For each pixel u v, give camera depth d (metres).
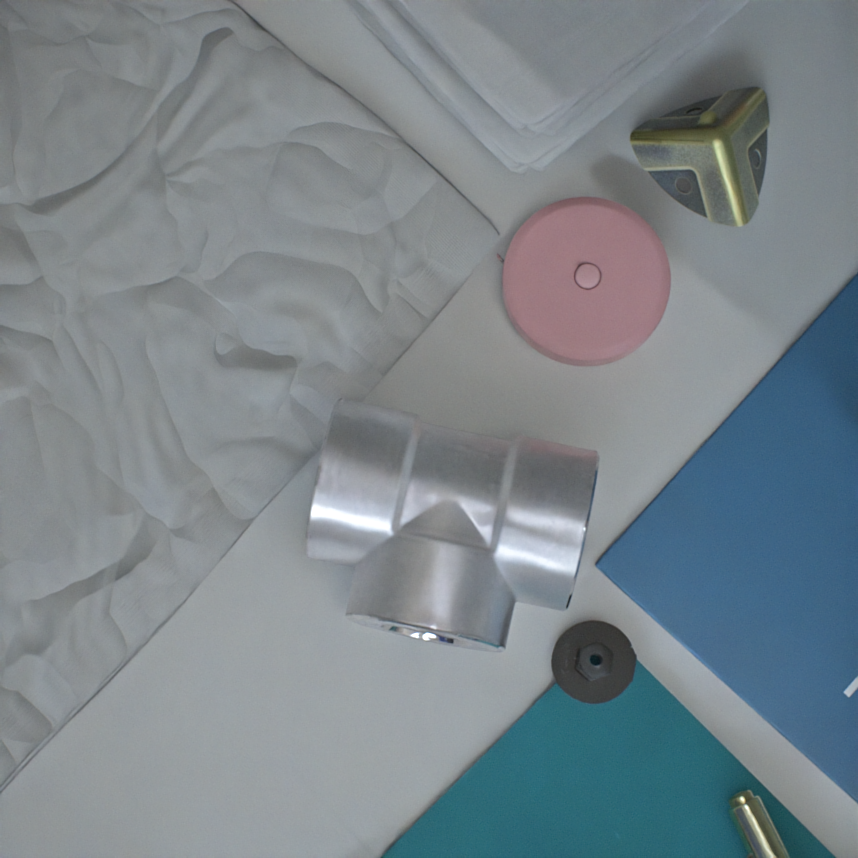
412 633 0.625
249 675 0.634
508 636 0.637
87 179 0.650
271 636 0.636
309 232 0.647
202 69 0.655
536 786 0.625
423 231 0.648
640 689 0.630
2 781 0.622
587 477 0.601
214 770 0.629
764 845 0.609
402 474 0.597
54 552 0.632
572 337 0.639
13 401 0.640
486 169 0.660
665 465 0.645
